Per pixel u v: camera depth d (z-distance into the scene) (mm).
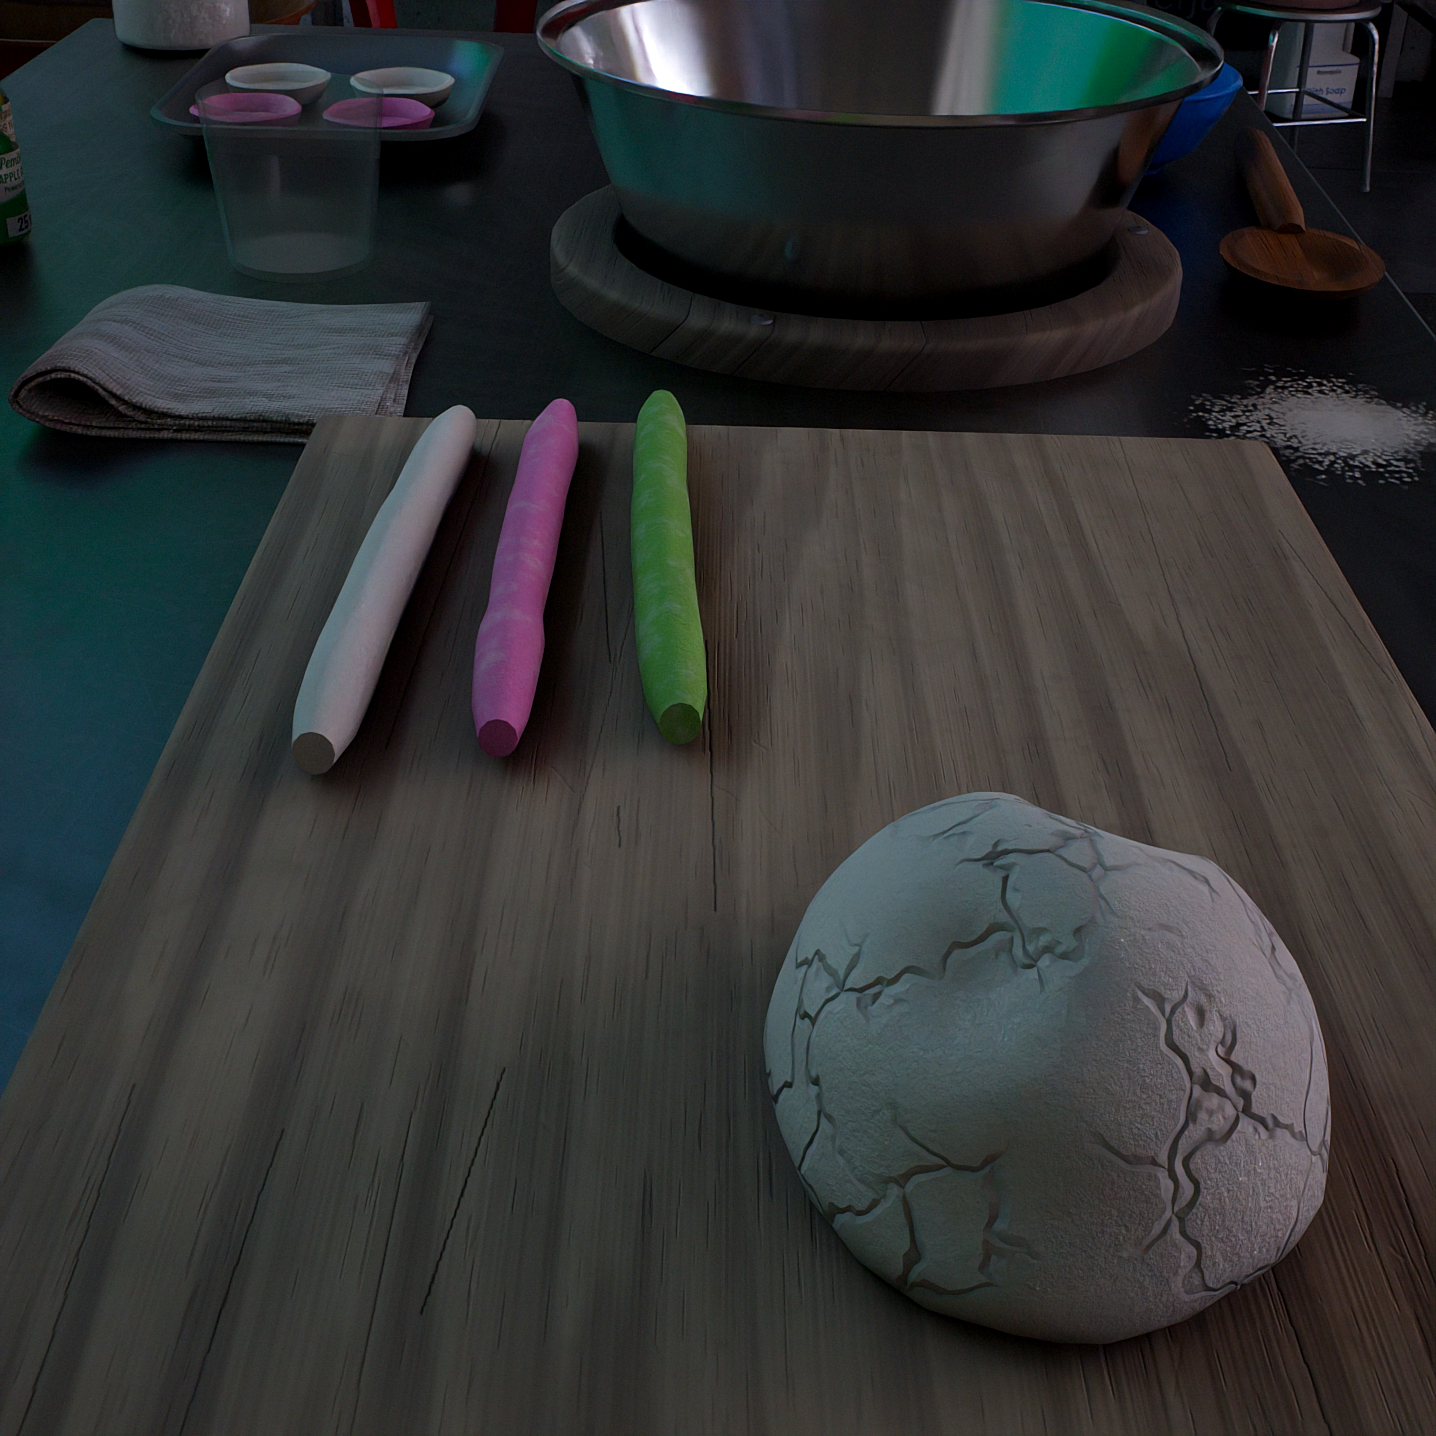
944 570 572
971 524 599
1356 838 458
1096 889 335
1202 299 844
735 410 726
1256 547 590
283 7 1566
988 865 343
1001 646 534
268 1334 326
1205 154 1044
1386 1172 364
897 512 605
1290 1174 334
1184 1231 322
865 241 740
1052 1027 323
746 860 445
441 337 783
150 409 689
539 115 1081
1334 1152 369
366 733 488
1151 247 844
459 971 408
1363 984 412
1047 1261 321
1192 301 842
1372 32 3755
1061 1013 324
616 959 413
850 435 656
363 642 494
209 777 469
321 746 463
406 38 1151
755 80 917
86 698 539
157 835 448
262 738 485
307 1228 346
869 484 622
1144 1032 323
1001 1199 322
